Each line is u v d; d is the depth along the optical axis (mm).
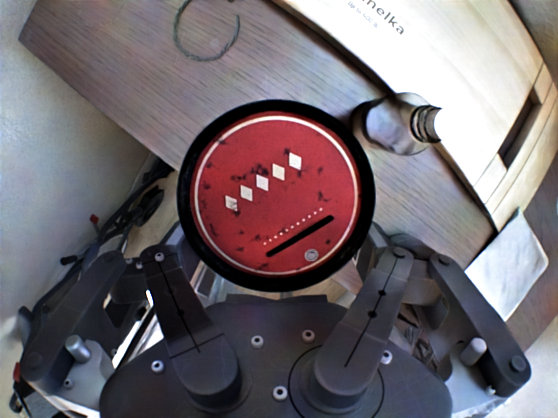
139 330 643
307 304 64
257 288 106
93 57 157
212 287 237
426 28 145
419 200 210
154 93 173
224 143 92
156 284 61
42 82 239
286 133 91
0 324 337
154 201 876
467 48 149
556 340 299
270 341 53
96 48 155
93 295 59
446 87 161
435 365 114
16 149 256
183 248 94
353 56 159
